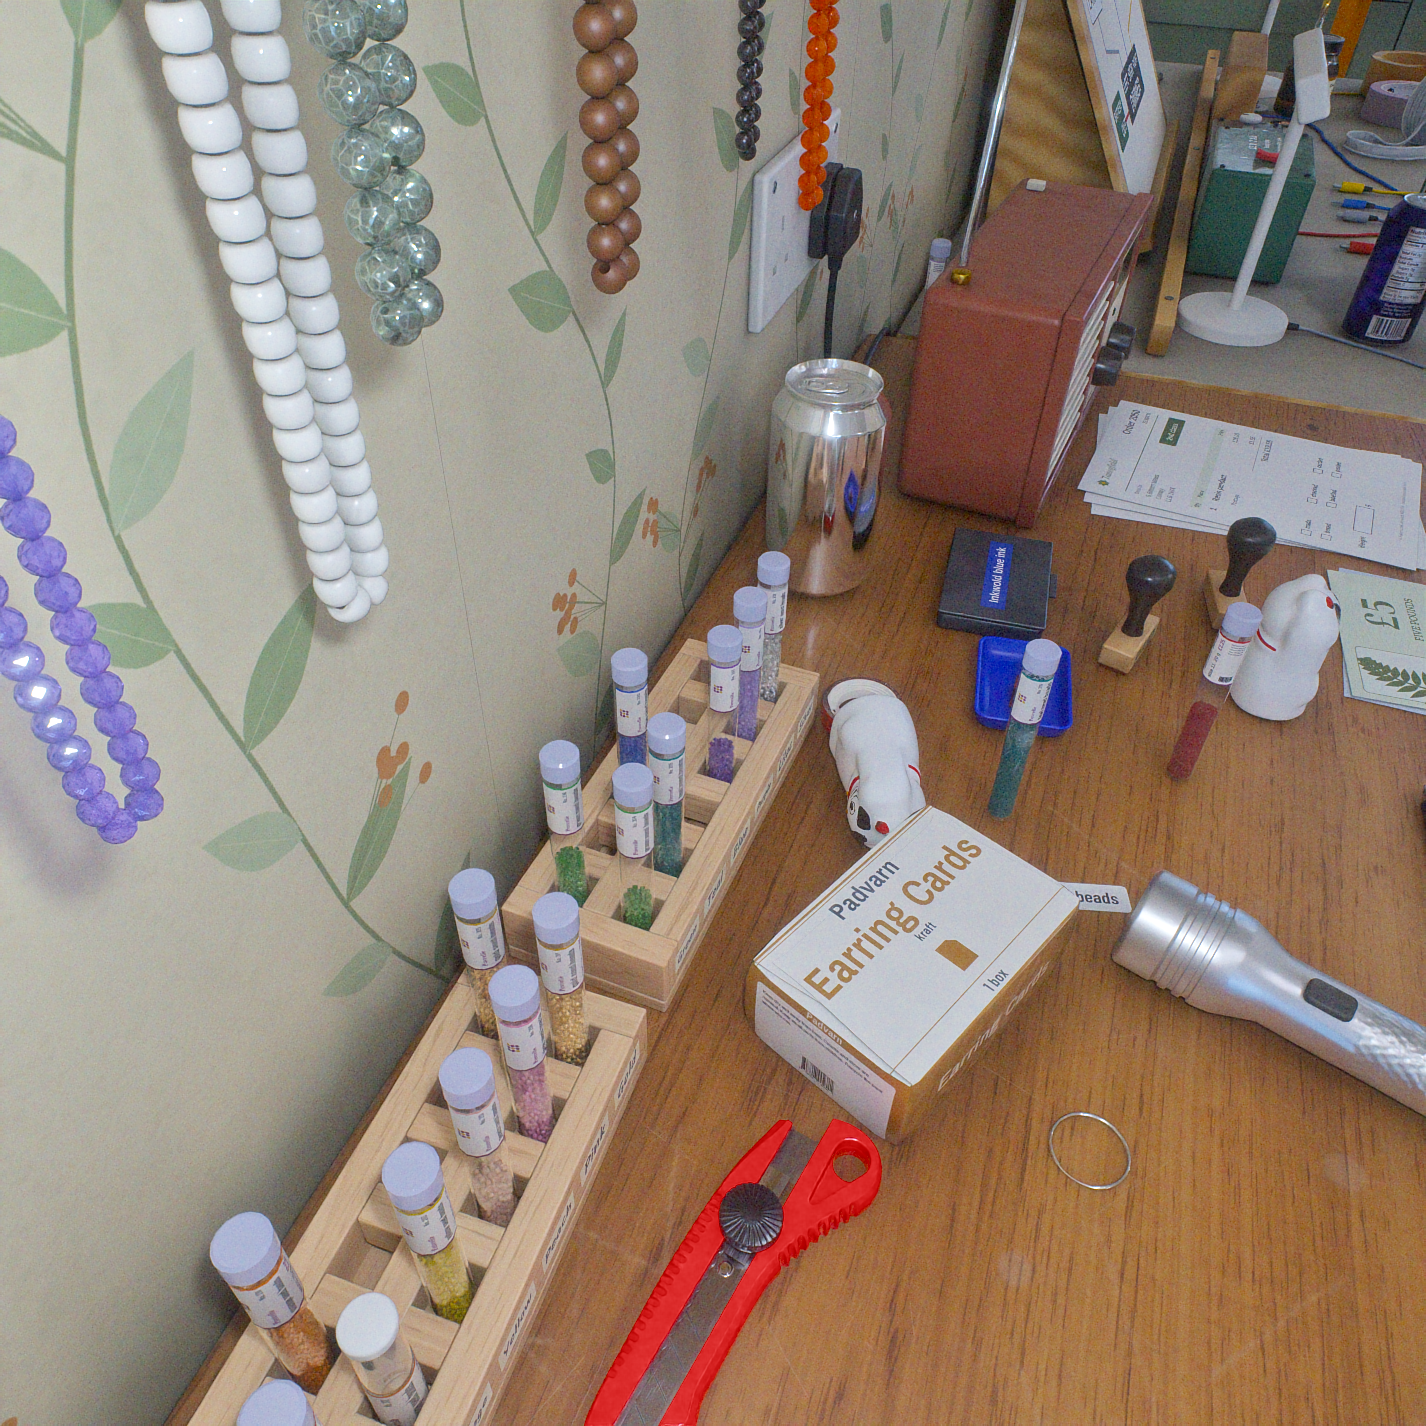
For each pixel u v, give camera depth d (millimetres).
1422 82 1470
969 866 463
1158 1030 459
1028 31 1142
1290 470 795
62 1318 300
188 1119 330
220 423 272
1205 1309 380
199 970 317
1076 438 828
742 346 649
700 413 608
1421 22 2435
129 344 242
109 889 276
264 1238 283
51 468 231
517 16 350
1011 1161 417
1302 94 885
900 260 1039
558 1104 401
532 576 459
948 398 696
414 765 404
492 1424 351
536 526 451
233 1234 284
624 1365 353
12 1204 272
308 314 230
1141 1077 443
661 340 529
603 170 276
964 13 1034
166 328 250
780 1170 407
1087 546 722
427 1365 334
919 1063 396
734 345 635
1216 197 1119
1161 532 736
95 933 275
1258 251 1034
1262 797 559
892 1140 417
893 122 872
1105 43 1170
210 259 257
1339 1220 404
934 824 480
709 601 670
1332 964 486
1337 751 585
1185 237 1172
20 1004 259
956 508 753
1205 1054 452
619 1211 400
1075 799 555
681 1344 363
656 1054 446
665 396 552
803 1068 436
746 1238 378
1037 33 1140
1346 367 1018
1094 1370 366
